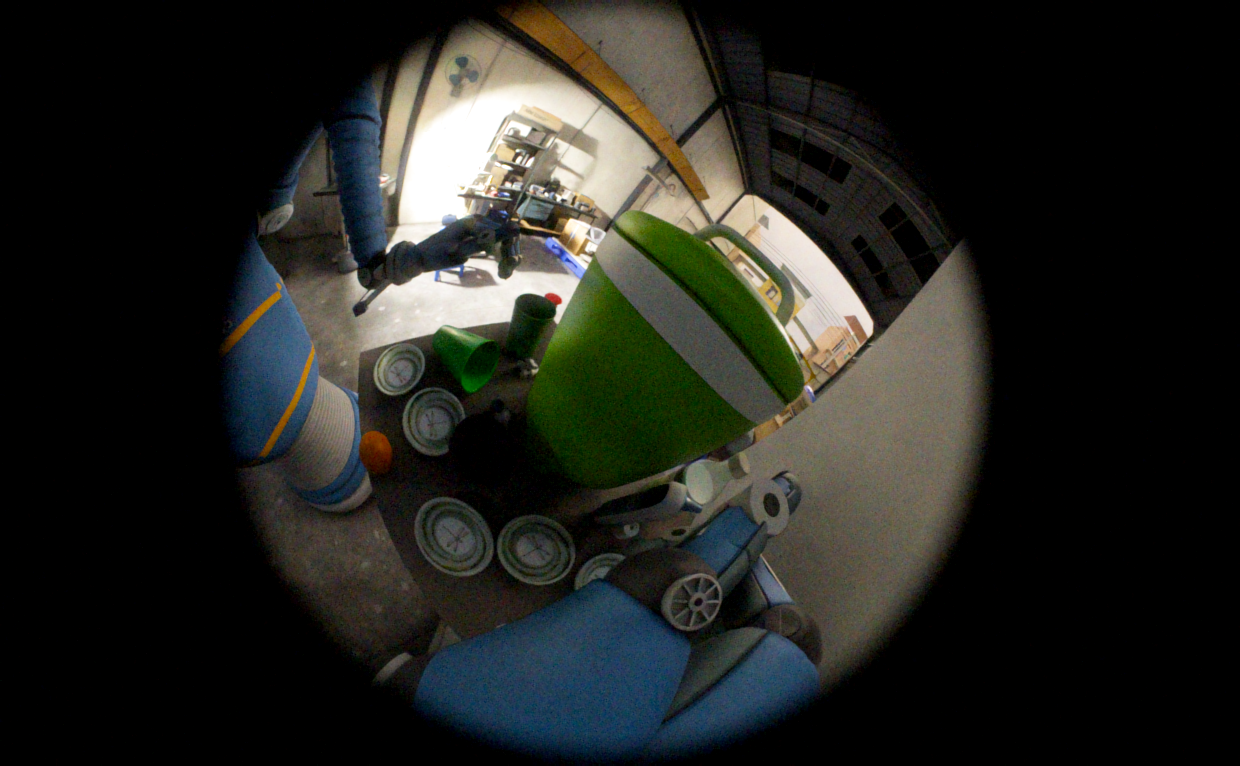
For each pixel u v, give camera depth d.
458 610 0.075
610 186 3.170
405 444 0.165
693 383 0.096
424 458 0.175
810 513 0.145
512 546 0.169
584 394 0.140
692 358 0.089
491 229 0.203
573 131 1.588
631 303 0.097
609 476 0.187
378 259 0.153
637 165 2.800
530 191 2.151
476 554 0.137
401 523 0.105
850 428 0.175
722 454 1.653
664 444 0.130
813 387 5.696
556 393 0.165
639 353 0.104
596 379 0.129
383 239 0.144
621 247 0.098
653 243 0.083
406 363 0.211
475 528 0.158
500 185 1.823
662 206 4.387
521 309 0.338
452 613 0.068
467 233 0.206
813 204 2.348
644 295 0.092
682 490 0.175
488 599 0.107
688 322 0.083
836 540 0.072
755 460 0.435
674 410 0.109
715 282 0.071
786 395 0.086
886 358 0.135
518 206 2.522
